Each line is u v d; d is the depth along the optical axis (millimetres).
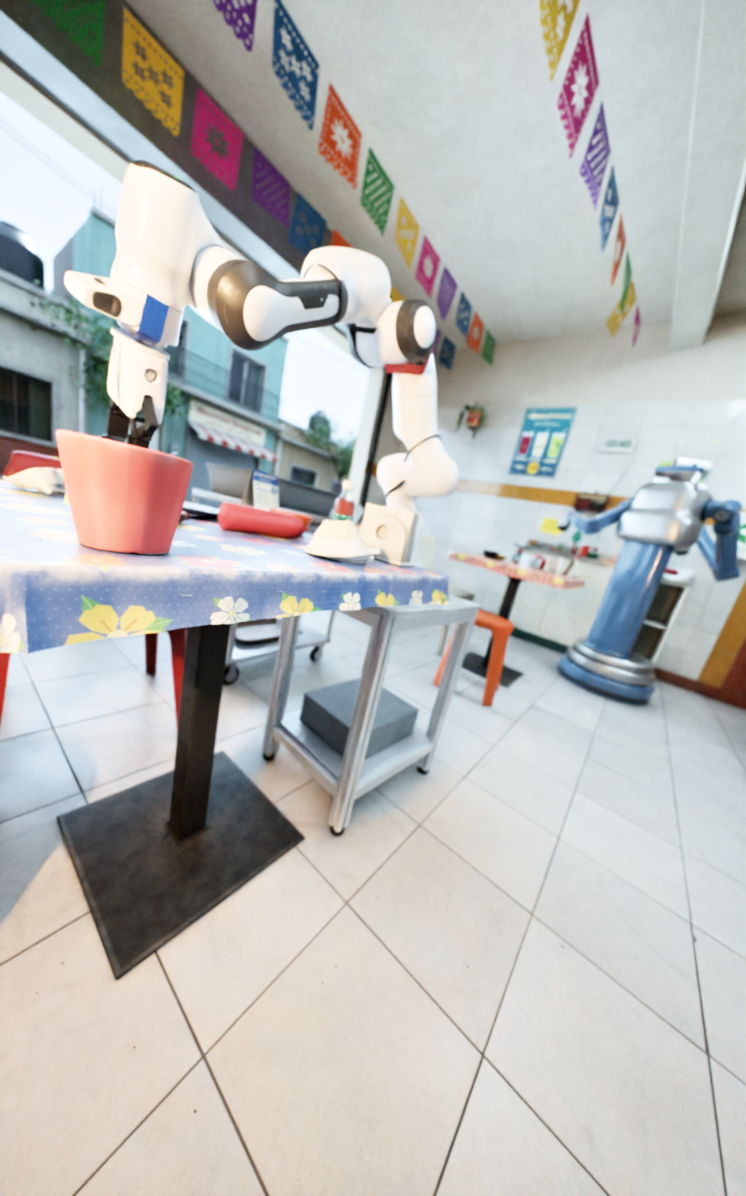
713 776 1701
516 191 2222
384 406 4225
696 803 1452
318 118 2055
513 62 1639
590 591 3143
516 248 2638
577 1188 492
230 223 2392
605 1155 525
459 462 4256
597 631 2557
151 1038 541
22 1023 528
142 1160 444
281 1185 447
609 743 1800
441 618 974
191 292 520
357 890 822
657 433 3110
